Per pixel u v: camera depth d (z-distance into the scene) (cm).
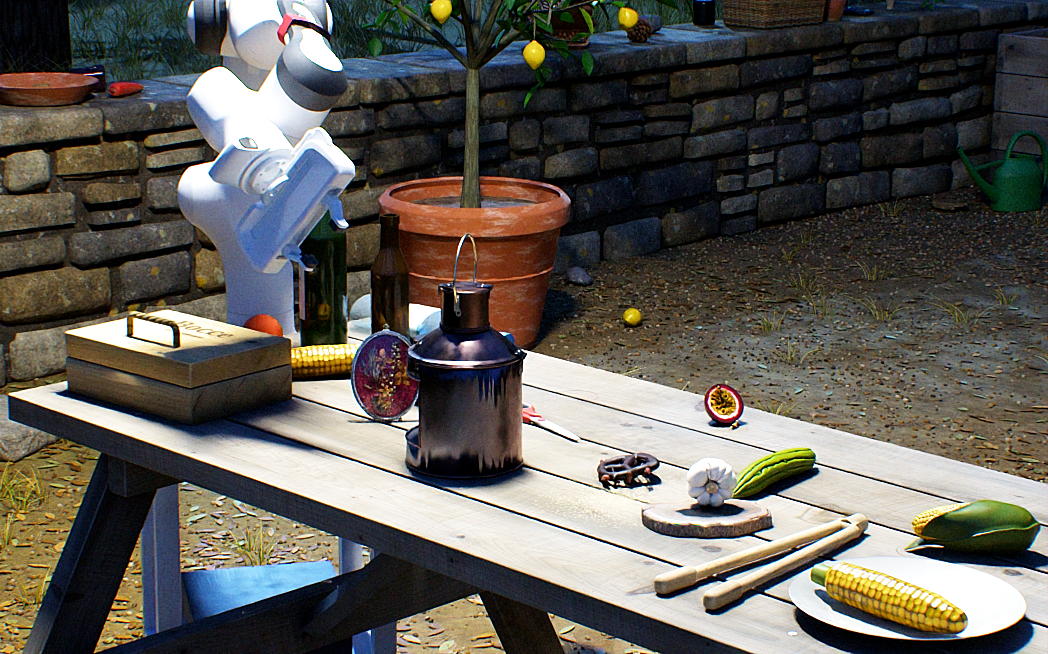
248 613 336.5
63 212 612.9
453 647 430.3
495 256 628.8
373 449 301.4
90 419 314.2
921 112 887.8
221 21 344.7
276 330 346.9
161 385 314.0
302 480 288.0
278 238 303.0
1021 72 903.9
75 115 606.5
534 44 599.9
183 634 328.3
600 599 248.0
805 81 838.3
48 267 615.0
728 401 315.0
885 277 749.8
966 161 856.6
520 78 723.9
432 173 710.6
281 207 302.9
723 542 266.4
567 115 750.0
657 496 283.1
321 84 308.7
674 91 783.2
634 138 771.1
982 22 905.3
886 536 269.4
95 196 617.2
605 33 809.4
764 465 284.7
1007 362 644.8
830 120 849.6
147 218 635.4
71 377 326.9
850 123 856.4
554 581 253.0
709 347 658.5
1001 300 716.8
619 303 710.1
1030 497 284.8
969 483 290.0
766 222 833.6
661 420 317.1
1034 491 287.2
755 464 284.8
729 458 299.2
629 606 245.6
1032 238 818.3
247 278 369.5
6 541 485.0
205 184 365.0
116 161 621.5
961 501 283.3
